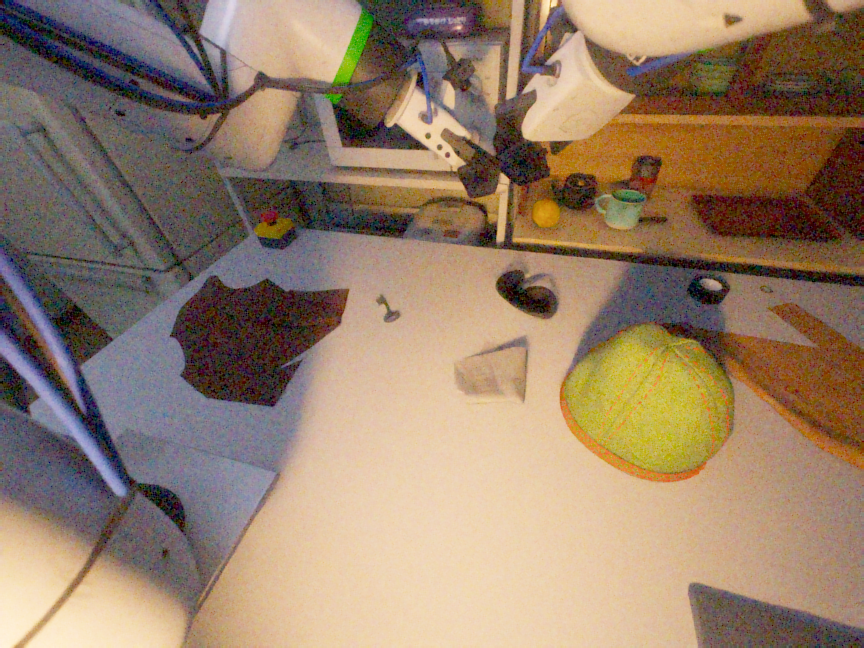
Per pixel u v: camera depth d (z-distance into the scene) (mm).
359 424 509
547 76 333
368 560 385
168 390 570
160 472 458
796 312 636
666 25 137
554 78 336
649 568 369
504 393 513
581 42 300
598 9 144
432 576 372
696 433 367
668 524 398
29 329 153
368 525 411
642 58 260
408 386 555
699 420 361
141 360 622
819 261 806
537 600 354
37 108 700
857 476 427
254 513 418
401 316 678
